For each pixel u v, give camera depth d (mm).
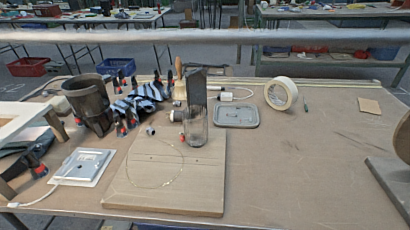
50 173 519
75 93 524
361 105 726
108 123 646
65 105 725
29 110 527
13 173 505
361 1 4108
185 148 556
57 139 623
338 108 721
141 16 2204
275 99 738
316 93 807
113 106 759
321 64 2216
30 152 486
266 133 624
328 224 403
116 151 577
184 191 450
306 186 472
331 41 168
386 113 691
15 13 2443
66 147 594
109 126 657
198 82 643
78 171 507
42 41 193
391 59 2169
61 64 2681
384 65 2160
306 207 432
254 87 856
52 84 924
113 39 185
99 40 187
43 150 565
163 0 6375
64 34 188
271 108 730
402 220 408
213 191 448
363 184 473
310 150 563
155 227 1056
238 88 850
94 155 549
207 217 420
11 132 457
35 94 842
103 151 558
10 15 2390
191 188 455
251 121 658
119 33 184
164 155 537
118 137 621
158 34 180
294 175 498
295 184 477
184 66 2876
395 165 491
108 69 2583
